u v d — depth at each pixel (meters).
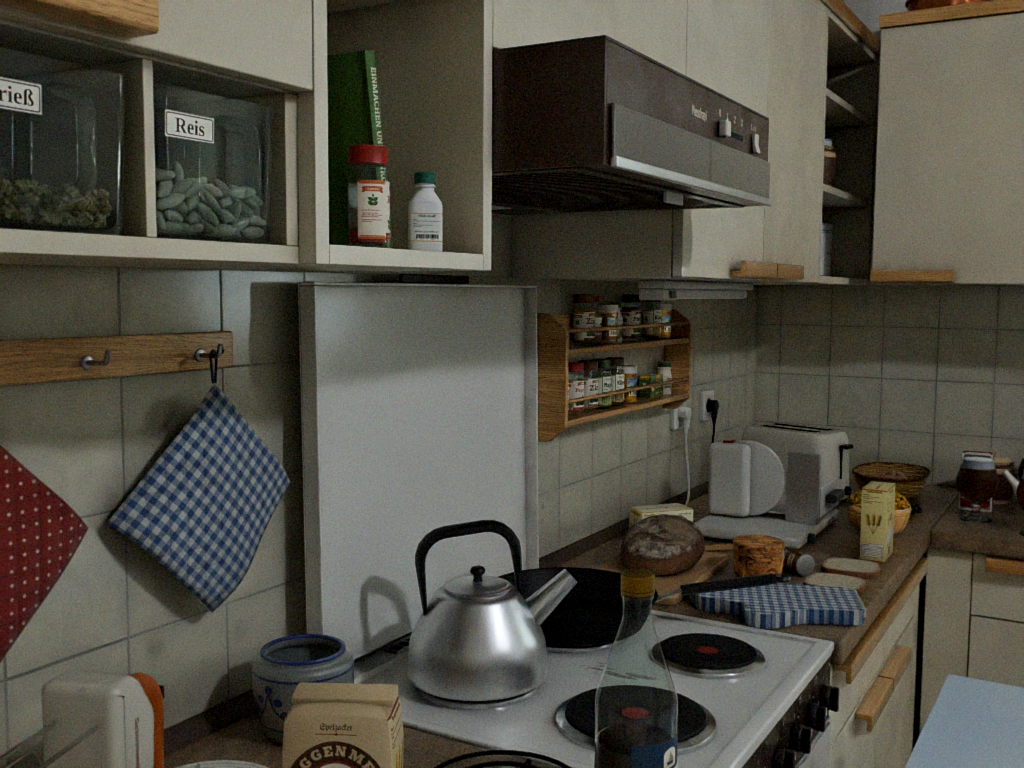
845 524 2.423
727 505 2.350
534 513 1.859
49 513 1.021
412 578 1.570
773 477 2.322
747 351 3.085
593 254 1.770
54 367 1.049
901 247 2.618
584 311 2.034
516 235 1.845
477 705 1.347
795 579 1.956
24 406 1.038
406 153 1.203
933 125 2.558
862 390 3.011
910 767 1.273
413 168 1.199
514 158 1.153
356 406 1.439
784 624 1.672
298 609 1.410
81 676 0.929
